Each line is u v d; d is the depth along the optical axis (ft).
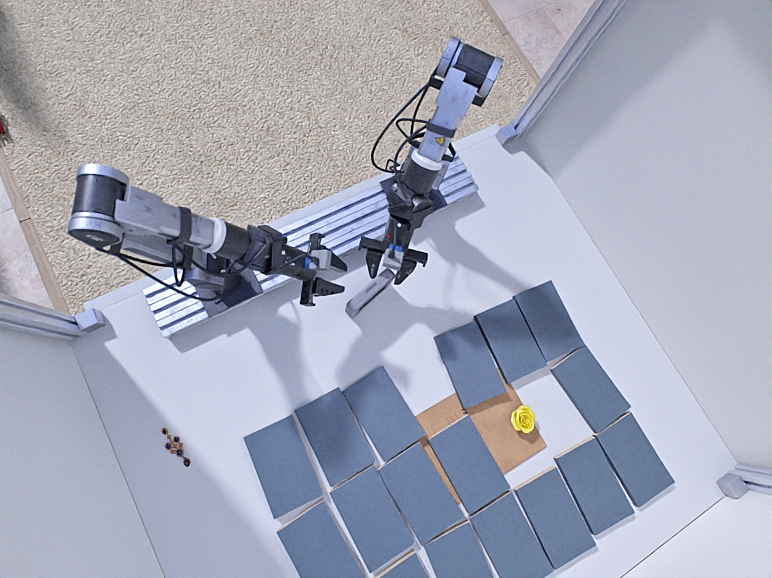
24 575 1.840
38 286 5.476
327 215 3.498
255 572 2.921
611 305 3.725
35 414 2.399
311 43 6.861
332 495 3.036
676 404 3.574
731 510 3.254
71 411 2.741
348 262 3.537
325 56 6.833
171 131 6.208
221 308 3.175
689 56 2.490
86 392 3.022
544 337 3.510
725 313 3.014
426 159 2.524
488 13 7.439
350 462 3.100
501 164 3.940
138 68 6.391
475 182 3.862
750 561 2.754
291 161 6.318
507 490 3.236
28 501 2.054
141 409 3.084
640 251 3.436
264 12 6.899
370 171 6.431
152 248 2.325
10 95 6.052
